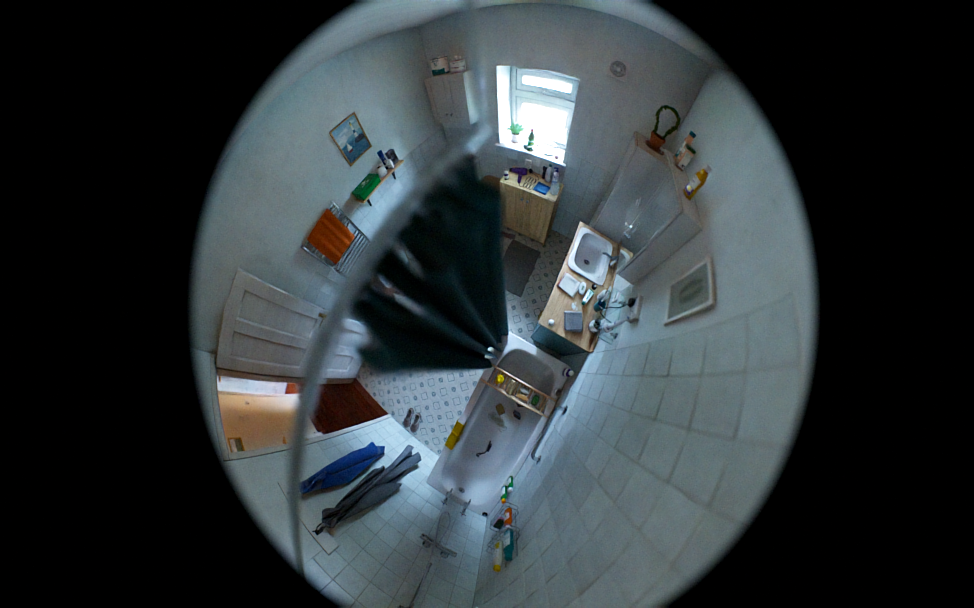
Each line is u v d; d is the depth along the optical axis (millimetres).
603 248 1566
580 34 374
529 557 408
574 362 1521
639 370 620
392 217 171
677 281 539
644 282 851
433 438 1834
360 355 184
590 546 266
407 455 1278
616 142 1043
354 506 501
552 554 344
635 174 921
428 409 1936
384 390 1991
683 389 346
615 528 256
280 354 823
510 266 2397
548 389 1561
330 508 370
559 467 791
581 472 602
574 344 1311
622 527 240
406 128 1280
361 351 192
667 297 584
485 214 296
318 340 132
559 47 533
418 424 1865
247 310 446
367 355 196
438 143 1798
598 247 1607
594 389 940
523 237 2532
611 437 572
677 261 576
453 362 474
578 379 1248
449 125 1635
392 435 1582
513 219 2298
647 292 787
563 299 1385
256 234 439
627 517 255
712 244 356
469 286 470
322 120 514
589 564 208
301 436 105
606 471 473
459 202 281
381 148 1190
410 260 2496
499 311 887
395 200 1745
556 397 1452
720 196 298
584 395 1024
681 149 481
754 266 165
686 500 142
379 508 674
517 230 2452
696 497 124
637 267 852
